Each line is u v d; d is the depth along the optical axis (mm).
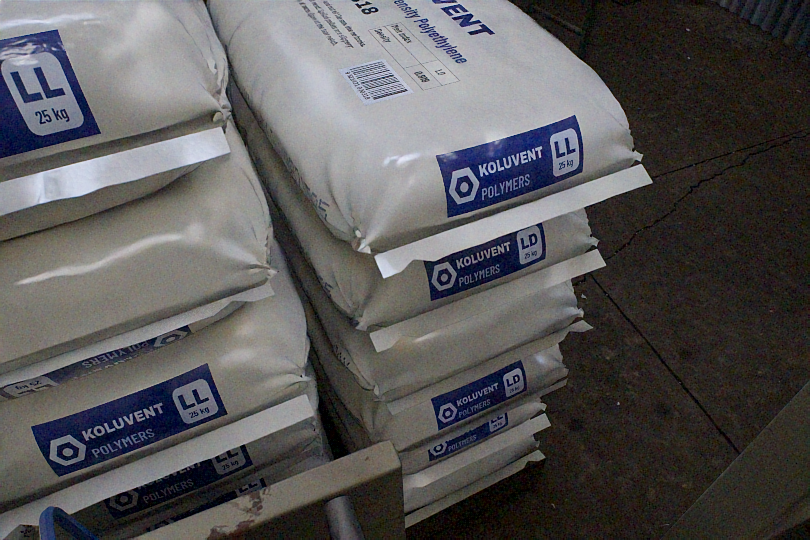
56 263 489
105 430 579
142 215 520
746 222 2073
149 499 713
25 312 485
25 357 517
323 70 684
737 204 2136
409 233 607
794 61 2811
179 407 600
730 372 1664
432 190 583
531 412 1152
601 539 1367
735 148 2360
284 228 1006
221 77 502
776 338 1741
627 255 1972
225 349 620
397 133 597
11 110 405
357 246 623
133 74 434
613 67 2791
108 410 577
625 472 1473
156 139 470
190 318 531
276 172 858
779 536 655
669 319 1791
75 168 440
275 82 704
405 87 653
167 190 543
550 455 1505
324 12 783
